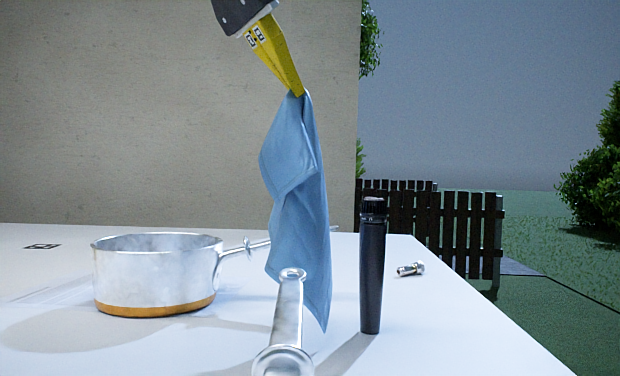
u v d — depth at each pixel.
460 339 0.571
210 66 1.798
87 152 1.801
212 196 1.815
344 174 1.821
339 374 0.467
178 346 0.524
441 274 0.898
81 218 1.810
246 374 0.461
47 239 1.138
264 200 1.819
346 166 1.820
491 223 4.225
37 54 1.786
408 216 4.211
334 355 0.511
